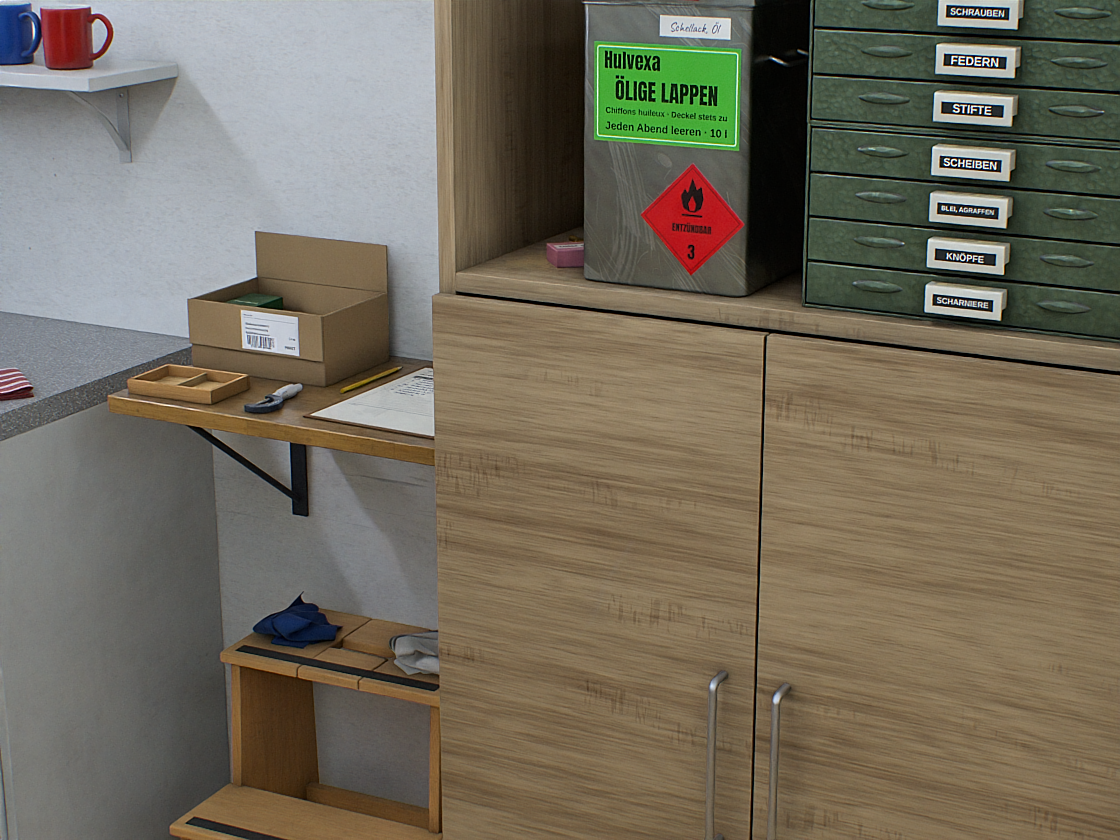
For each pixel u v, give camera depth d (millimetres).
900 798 2444
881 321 2324
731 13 2345
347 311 3087
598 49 2435
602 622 2581
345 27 3138
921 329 2302
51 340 3422
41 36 3262
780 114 2453
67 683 3217
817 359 2350
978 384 2265
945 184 2274
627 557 2539
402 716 3432
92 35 3237
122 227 3448
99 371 3230
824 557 2410
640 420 2480
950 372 2277
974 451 2288
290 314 3053
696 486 2467
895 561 2368
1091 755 2314
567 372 2512
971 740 2380
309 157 3231
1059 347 2232
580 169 2842
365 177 3191
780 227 2502
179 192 3372
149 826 3457
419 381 3080
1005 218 2229
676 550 2503
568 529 2570
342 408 2941
